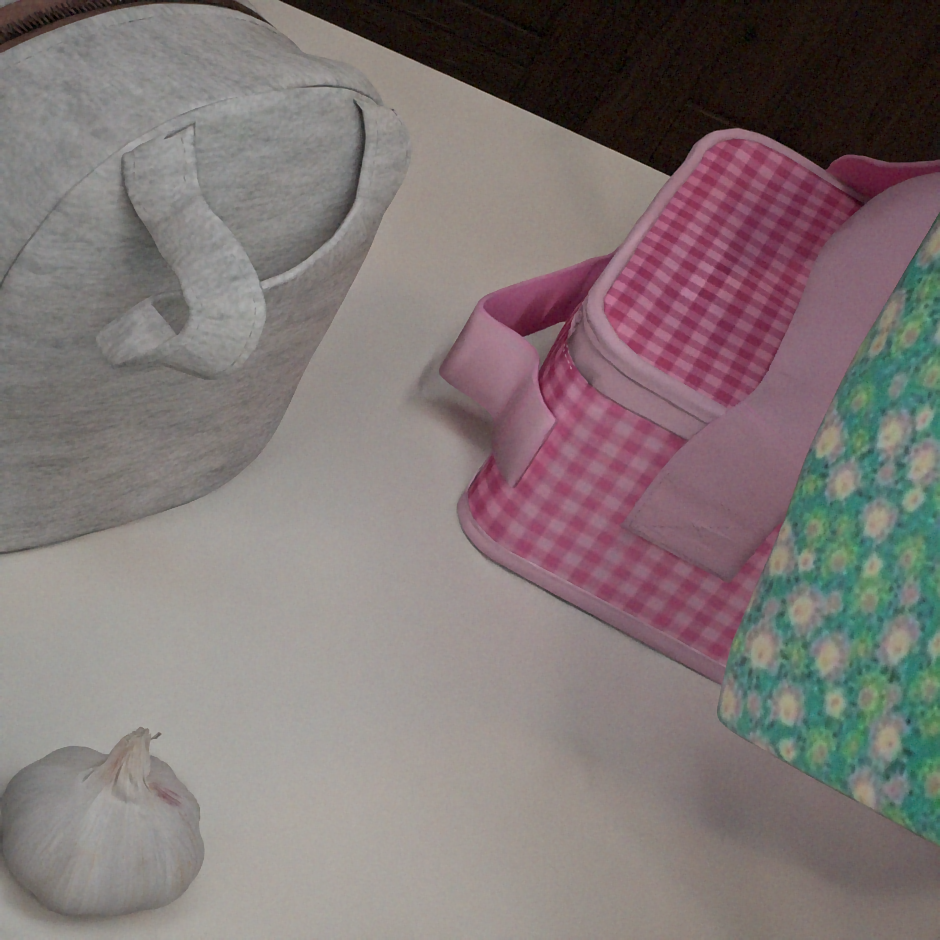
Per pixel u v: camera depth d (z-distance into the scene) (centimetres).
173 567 64.6
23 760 57.0
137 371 58.0
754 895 63.5
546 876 61.0
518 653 67.5
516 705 65.7
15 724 57.8
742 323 68.4
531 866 61.1
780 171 76.3
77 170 52.6
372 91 57.9
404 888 58.7
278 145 55.1
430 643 66.3
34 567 62.4
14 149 53.2
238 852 57.5
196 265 51.5
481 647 67.1
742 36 206.4
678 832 64.3
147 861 51.8
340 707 62.9
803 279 72.4
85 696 59.5
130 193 52.5
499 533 69.5
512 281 82.9
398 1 210.8
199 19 57.3
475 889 59.6
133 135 52.5
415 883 59.0
